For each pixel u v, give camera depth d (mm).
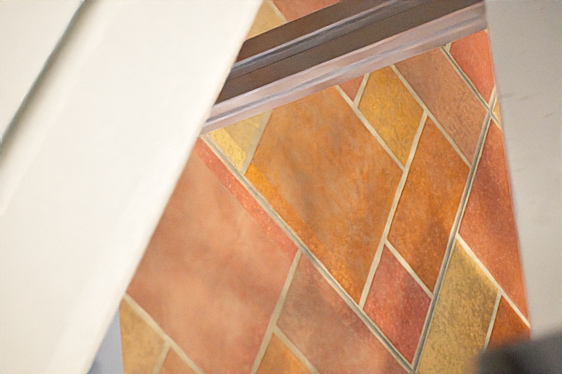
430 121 1925
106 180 220
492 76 2079
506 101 499
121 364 1046
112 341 1045
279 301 1603
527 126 493
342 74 1033
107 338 1042
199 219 1535
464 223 1928
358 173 1773
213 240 1543
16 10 215
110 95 225
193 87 242
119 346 1049
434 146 1918
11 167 204
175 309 1474
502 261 1977
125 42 231
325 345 1643
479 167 1991
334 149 1747
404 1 982
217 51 250
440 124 1944
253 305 1567
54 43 219
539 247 483
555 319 476
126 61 230
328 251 1690
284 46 1038
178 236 1504
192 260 1511
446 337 1831
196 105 242
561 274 477
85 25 223
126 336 1414
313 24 1022
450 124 1962
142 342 1428
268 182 1637
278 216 1638
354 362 1676
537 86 492
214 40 249
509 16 503
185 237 1512
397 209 1817
